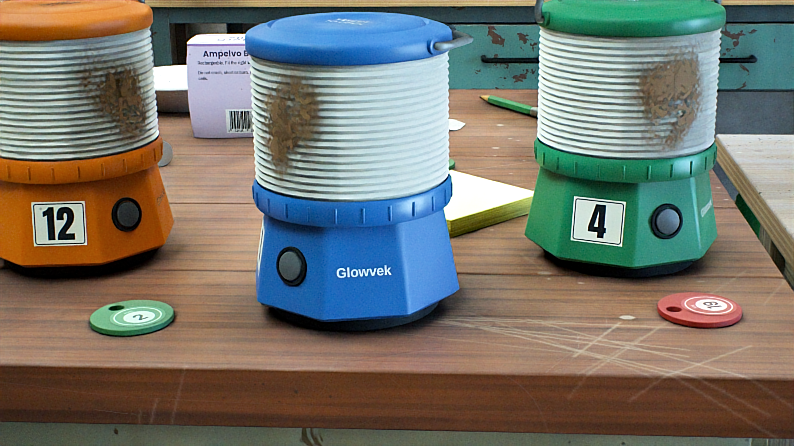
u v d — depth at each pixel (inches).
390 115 19.98
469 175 29.50
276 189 20.73
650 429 19.58
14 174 23.27
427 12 91.42
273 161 20.53
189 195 29.58
